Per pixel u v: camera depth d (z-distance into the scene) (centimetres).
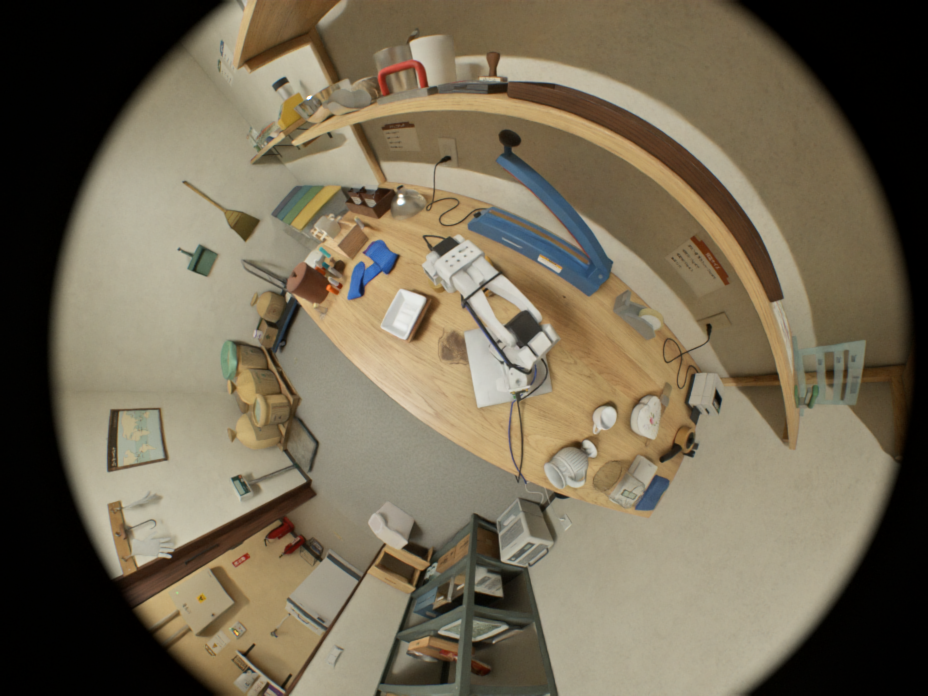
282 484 81.5
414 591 65.6
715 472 23.5
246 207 44.3
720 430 29.9
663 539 25.1
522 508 101.6
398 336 43.4
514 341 20.8
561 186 34.7
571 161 25.8
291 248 115.4
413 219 54.2
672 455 37.3
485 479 120.8
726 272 16.9
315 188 67.5
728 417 28.3
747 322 17.2
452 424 45.4
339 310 50.0
